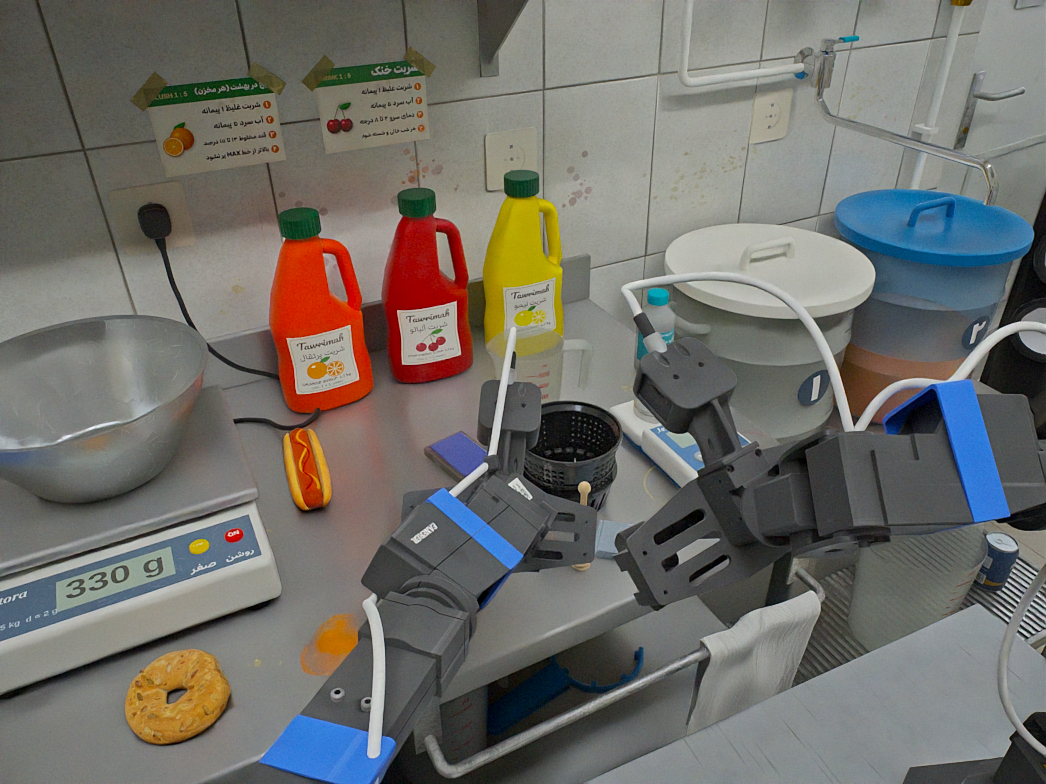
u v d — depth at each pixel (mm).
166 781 647
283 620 786
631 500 930
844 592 1595
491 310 1178
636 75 1218
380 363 1199
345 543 876
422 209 1032
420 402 1109
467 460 972
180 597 737
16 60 859
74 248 974
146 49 909
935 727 802
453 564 429
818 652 1488
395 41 1030
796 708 822
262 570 766
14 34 847
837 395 435
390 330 1118
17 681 700
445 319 1109
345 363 1072
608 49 1175
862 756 777
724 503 464
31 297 978
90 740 679
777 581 1014
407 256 1055
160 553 766
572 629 781
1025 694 833
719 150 1362
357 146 1071
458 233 1086
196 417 923
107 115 922
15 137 892
